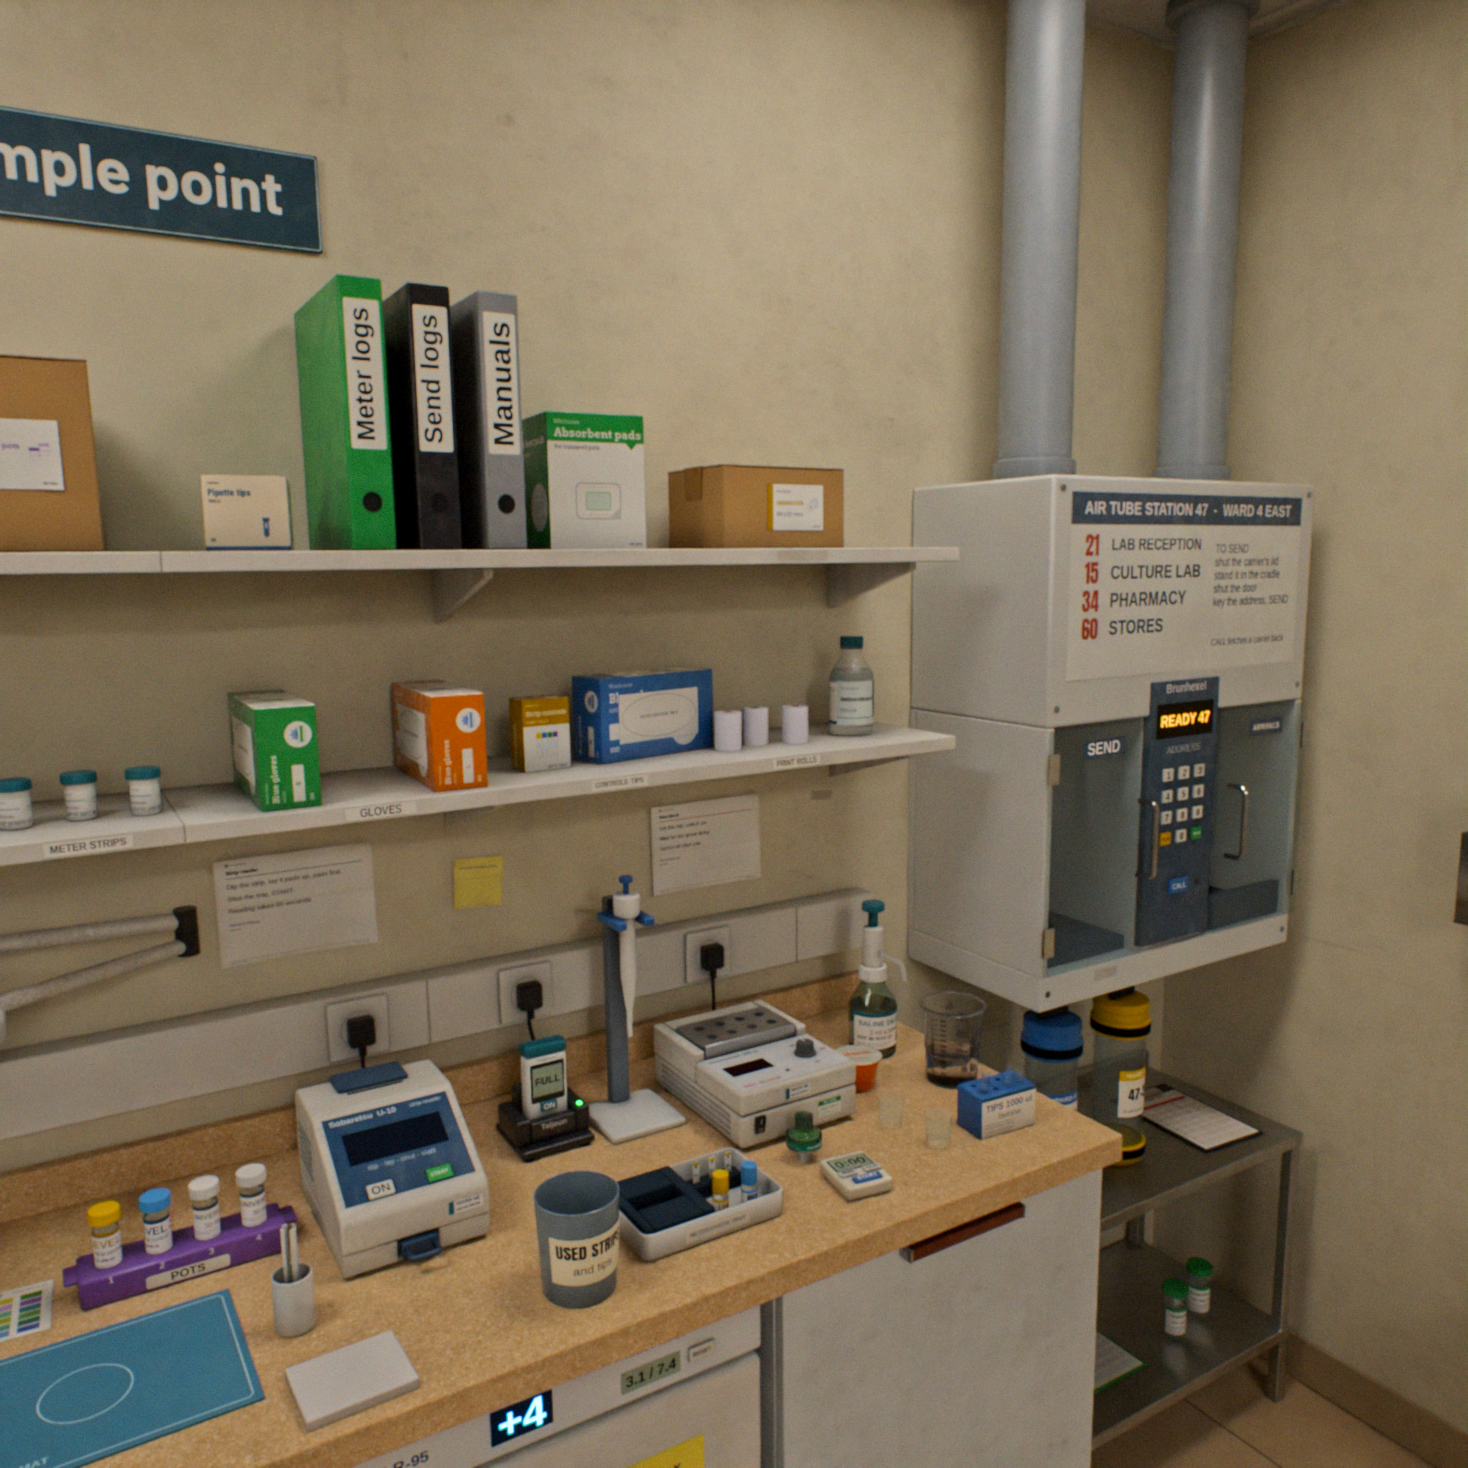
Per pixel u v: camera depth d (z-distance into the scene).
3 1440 1.093
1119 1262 2.580
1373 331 2.113
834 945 2.068
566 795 1.531
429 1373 1.181
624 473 1.580
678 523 1.757
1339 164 2.138
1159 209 2.328
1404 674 2.122
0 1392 1.157
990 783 1.988
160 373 1.456
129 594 1.469
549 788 1.518
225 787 1.514
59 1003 1.486
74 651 1.445
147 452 1.459
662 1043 1.786
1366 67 2.081
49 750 1.445
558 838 1.819
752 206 1.855
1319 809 2.287
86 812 1.320
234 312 1.490
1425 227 2.021
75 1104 1.465
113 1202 1.323
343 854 1.644
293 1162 1.606
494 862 1.763
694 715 1.757
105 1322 1.268
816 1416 1.452
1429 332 2.031
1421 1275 2.197
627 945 1.665
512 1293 1.309
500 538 1.454
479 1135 1.675
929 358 2.076
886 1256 1.480
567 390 1.734
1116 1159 1.650
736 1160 1.551
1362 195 2.108
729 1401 1.380
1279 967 2.393
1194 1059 2.595
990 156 2.090
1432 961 2.126
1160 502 1.936
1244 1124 2.321
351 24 1.519
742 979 2.035
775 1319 1.422
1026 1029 2.070
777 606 1.975
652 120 1.750
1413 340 2.055
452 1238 1.392
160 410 1.461
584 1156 1.611
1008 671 1.927
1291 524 2.126
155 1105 1.515
